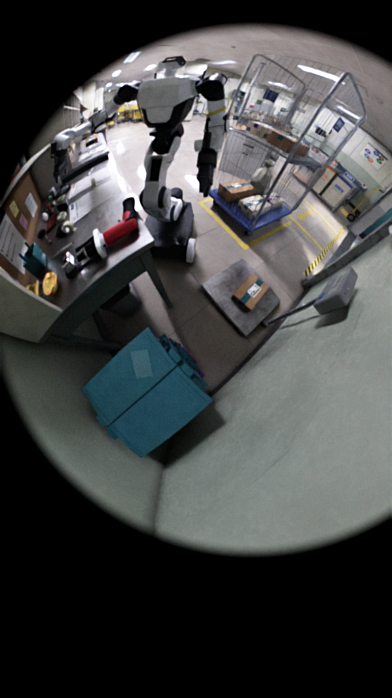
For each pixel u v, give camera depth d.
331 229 2.348
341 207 3.145
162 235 1.037
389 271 0.460
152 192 0.626
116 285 0.428
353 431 0.150
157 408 0.307
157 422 0.285
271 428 0.302
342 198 2.397
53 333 0.200
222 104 0.347
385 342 0.263
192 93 0.238
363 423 0.150
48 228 0.207
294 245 1.780
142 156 1.612
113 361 0.306
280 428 0.283
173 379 0.364
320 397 0.297
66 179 0.286
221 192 1.371
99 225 0.352
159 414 0.300
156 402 0.314
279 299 1.315
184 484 0.164
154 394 0.322
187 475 0.208
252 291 1.149
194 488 0.147
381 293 0.421
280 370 0.581
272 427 0.303
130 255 0.377
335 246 2.162
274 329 1.226
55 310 0.183
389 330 0.278
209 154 0.445
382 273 0.503
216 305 1.157
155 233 1.043
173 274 1.153
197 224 1.417
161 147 0.486
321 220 2.337
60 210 0.262
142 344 0.367
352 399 0.219
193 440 0.424
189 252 1.088
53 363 0.164
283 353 0.710
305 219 2.135
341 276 0.588
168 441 0.482
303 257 1.755
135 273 0.483
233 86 2.532
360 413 0.174
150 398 0.312
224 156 1.758
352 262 0.984
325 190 2.769
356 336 0.384
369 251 0.829
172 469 0.248
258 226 1.414
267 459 0.201
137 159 1.546
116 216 0.391
